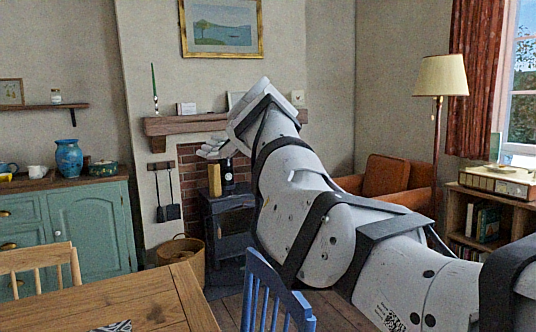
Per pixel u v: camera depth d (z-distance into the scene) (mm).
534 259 178
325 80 3299
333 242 289
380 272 263
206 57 2427
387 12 2940
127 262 2348
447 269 236
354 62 3405
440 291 224
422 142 2762
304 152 449
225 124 2434
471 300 201
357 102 3441
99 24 2440
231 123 566
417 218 333
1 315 1005
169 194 2501
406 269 253
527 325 173
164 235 2536
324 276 287
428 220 333
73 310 1016
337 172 3543
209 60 2462
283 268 328
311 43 3170
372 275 267
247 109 545
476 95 2232
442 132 2581
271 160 439
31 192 2045
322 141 3401
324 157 3443
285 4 2633
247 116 531
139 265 2825
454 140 2437
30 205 2060
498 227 2033
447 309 214
